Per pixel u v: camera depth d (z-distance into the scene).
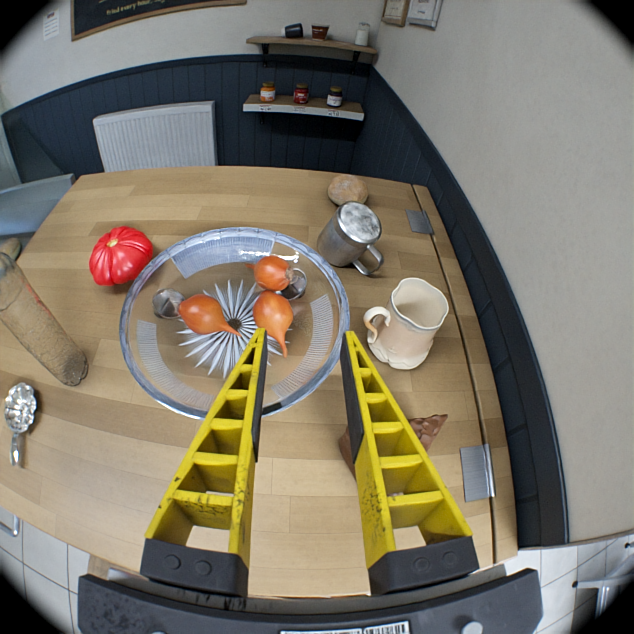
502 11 0.286
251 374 0.129
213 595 0.059
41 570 0.596
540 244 0.331
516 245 0.383
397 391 0.386
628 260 0.191
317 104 1.407
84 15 0.777
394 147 0.971
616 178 0.192
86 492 0.254
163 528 0.070
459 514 0.078
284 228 0.537
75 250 0.461
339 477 0.317
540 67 0.260
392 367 0.405
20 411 0.281
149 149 1.577
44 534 0.719
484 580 0.063
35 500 0.223
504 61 0.335
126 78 1.238
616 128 0.172
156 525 0.068
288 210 0.568
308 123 1.621
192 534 0.257
